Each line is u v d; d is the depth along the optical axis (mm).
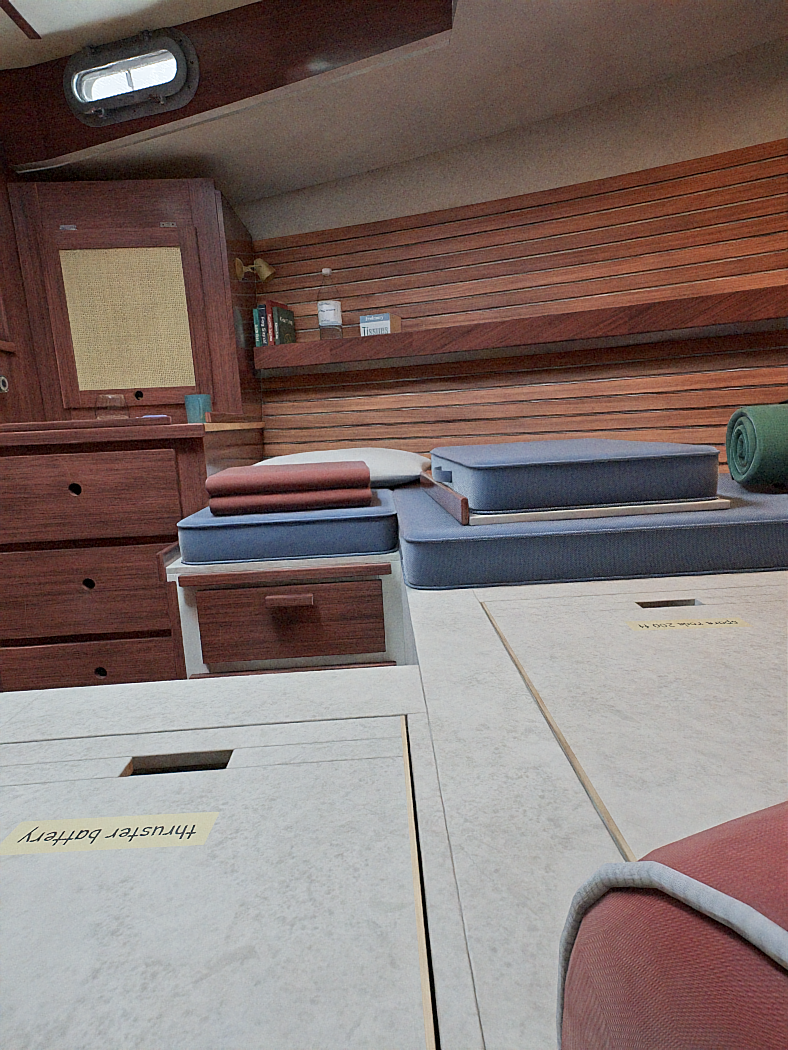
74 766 544
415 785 488
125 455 1556
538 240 2057
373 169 2242
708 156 1841
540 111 1968
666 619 833
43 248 1934
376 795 477
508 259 2093
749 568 1040
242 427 1985
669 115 1885
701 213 1850
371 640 1325
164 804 481
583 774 490
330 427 2303
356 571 1296
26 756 566
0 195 1888
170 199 1940
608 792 467
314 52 1599
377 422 2222
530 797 465
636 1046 148
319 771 513
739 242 1804
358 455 1715
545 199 2033
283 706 634
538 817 442
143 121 1792
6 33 1696
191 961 341
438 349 1991
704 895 134
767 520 1024
